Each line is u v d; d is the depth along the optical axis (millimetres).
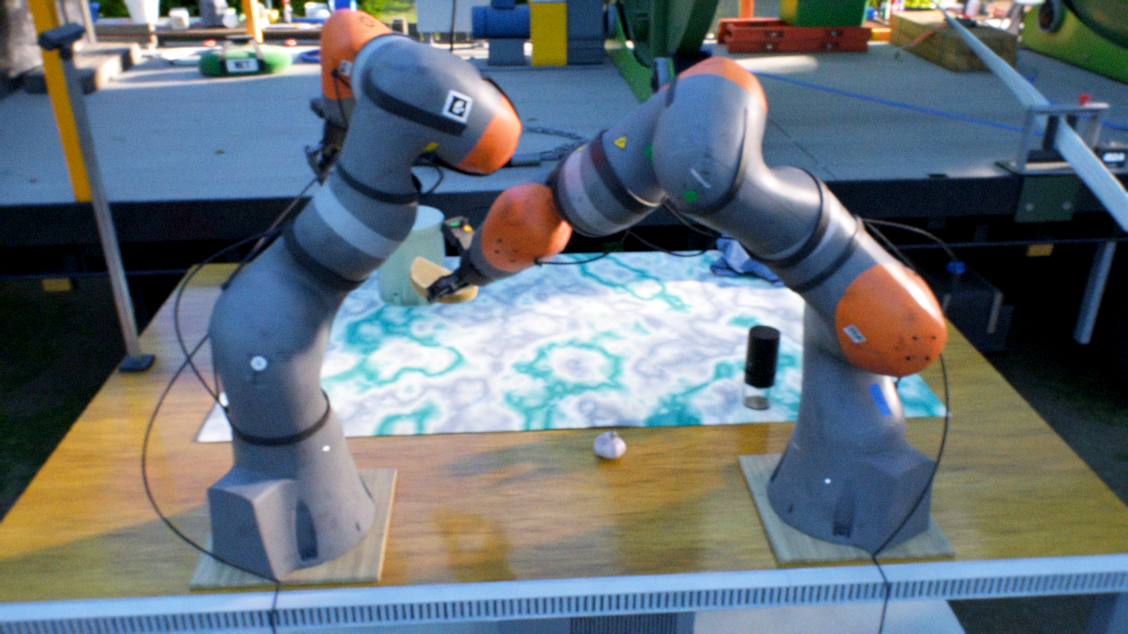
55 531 1556
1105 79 4107
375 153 1241
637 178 1310
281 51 4186
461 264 1637
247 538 1413
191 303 2343
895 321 1324
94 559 1495
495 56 4270
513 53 4272
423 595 1427
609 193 1315
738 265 2484
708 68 1223
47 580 1451
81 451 1764
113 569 1474
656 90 3151
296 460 1414
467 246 1661
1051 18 4460
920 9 7275
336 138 1696
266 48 4195
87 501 1628
